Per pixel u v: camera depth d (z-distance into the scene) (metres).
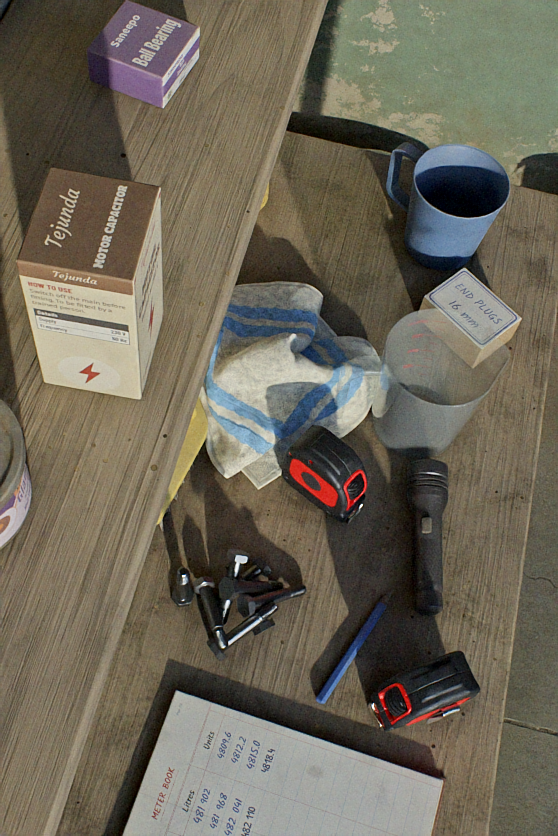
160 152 0.720
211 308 0.661
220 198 0.705
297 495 1.122
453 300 1.209
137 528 0.585
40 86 0.740
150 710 0.999
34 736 0.526
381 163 1.363
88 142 0.719
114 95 0.742
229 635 1.019
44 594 0.562
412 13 2.056
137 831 0.935
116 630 0.558
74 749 0.525
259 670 1.026
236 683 1.018
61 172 0.544
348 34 2.137
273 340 1.096
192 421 1.114
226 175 0.715
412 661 1.044
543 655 1.935
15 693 0.535
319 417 1.141
